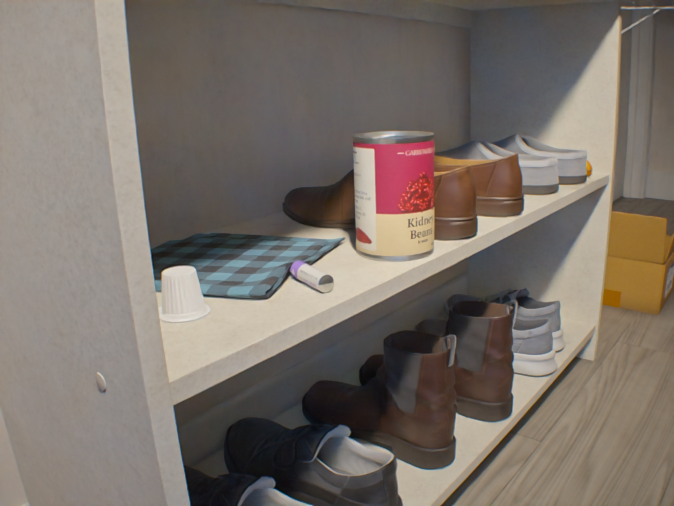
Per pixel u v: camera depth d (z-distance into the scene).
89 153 0.290
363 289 0.470
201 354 0.365
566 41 0.981
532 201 0.780
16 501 0.561
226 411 0.759
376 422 0.740
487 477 0.789
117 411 0.346
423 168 0.520
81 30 0.268
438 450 0.684
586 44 0.960
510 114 1.084
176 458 0.338
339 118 0.862
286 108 0.775
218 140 0.697
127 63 0.274
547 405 0.959
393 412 0.707
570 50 0.981
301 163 0.815
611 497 0.725
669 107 2.455
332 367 0.922
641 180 2.569
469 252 0.600
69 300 0.349
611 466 0.788
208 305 0.448
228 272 0.511
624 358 1.102
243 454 0.678
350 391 0.789
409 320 1.082
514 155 0.679
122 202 0.286
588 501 0.723
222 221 0.723
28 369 0.435
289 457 0.630
